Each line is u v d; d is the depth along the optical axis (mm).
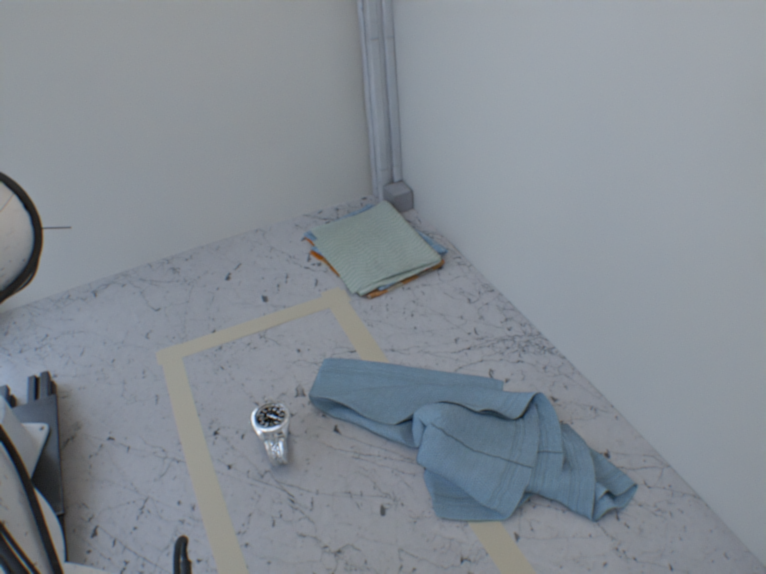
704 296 457
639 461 566
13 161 725
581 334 647
